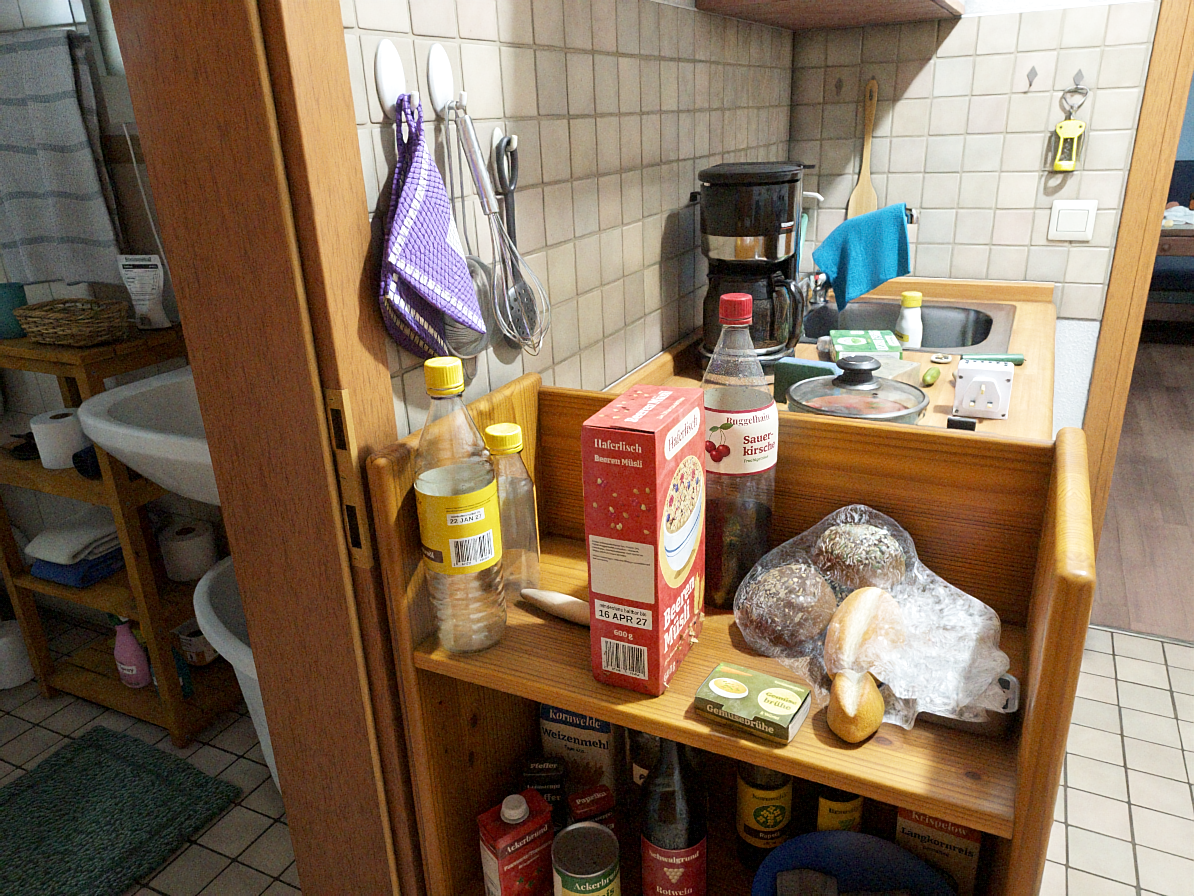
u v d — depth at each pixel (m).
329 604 0.872
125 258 1.761
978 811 0.653
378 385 0.823
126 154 1.784
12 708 2.116
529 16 0.992
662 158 1.381
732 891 1.012
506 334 0.912
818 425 0.894
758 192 1.310
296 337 0.766
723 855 1.060
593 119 1.159
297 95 0.694
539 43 1.017
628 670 0.791
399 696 0.895
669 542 0.755
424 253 0.797
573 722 1.095
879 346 1.452
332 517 0.827
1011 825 0.644
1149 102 1.709
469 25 0.895
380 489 0.803
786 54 1.920
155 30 0.717
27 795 1.816
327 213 0.737
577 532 1.079
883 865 0.954
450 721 0.952
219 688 2.051
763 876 0.923
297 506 0.843
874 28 1.877
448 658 0.858
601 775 1.107
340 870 1.029
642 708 0.775
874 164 1.967
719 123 1.595
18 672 2.191
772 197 1.316
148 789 1.817
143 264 1.759
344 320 0.772
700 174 1.358
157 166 0.769
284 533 0.865
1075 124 1.760
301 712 0.956
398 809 0.957
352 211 0.764
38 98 1.703
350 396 0.791
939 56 1.842
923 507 0.875
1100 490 1.986
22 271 1.922
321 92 0.715
